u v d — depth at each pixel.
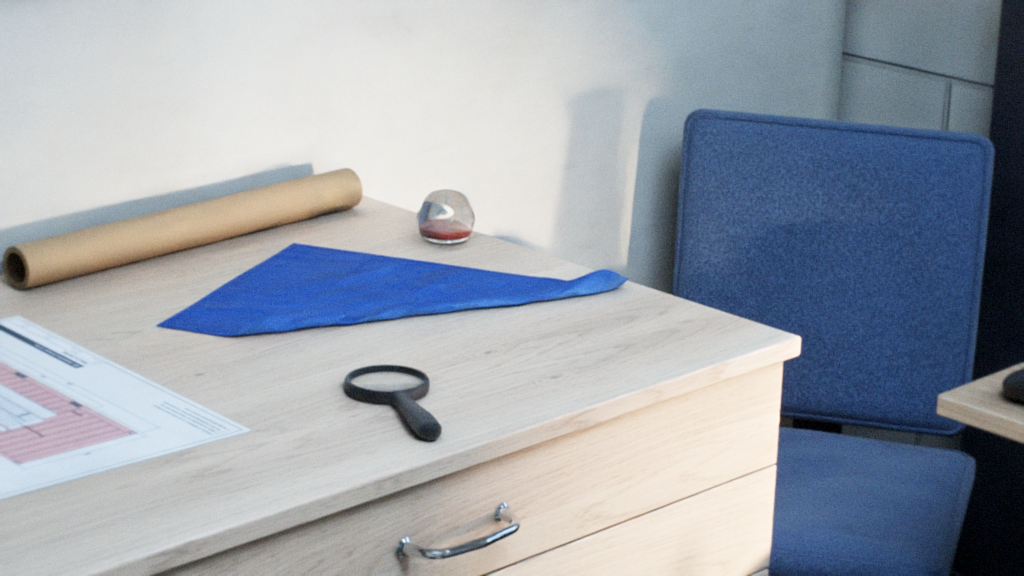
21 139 2.778
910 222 3.402
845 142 3.406
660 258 3.625
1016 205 3.520
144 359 2.532
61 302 2.696
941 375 3.441
